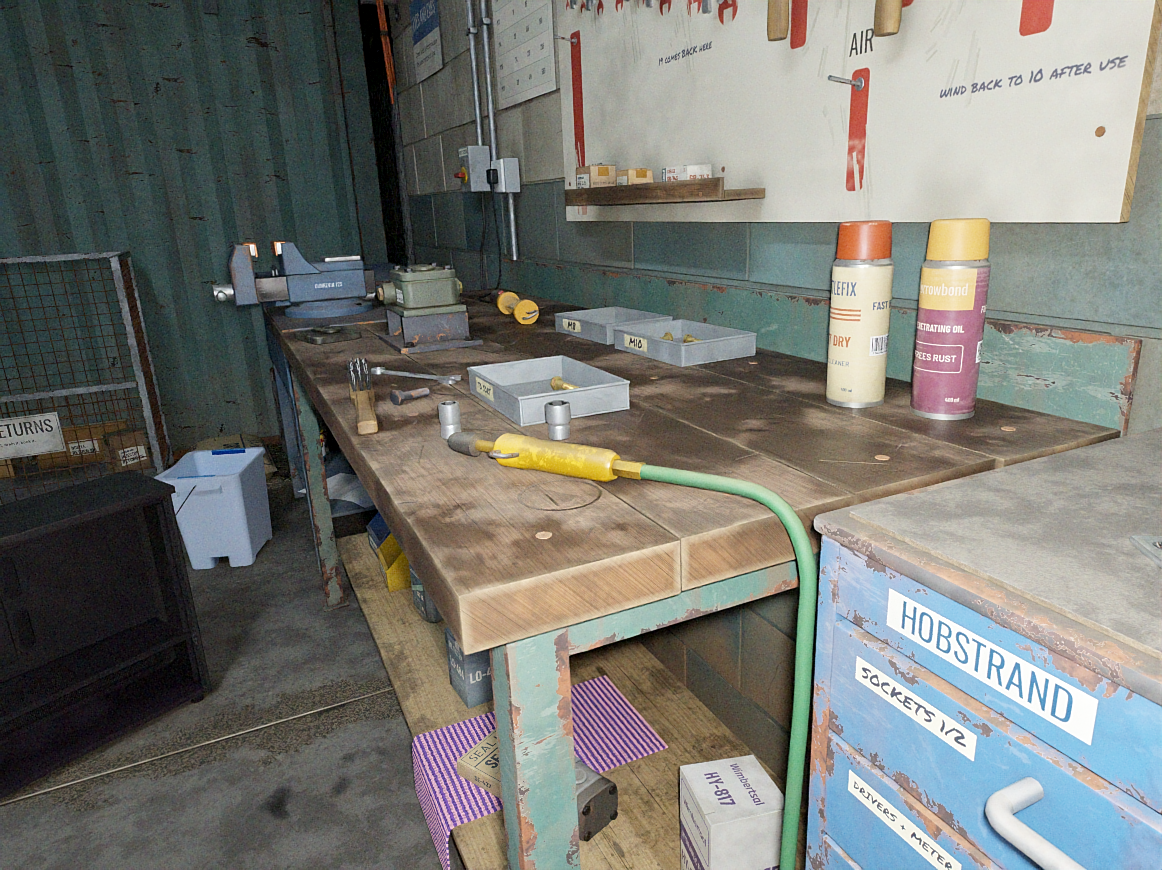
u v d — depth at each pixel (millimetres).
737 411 901
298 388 2136
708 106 1258
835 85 1008
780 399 945
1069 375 815
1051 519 467
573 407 900
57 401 3604
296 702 1893
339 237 3950
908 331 995
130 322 3096
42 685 1822
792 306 1188
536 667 579
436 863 1410
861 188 996
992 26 805
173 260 3678
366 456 798
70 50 3341
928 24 872
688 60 1287
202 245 3712
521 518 622
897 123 930
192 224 3685
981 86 826
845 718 503
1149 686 324
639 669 1617
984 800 412
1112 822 349
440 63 2595
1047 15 754
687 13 1269
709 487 630
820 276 1140
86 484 1812
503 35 2069
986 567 412
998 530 455
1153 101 722
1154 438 602
